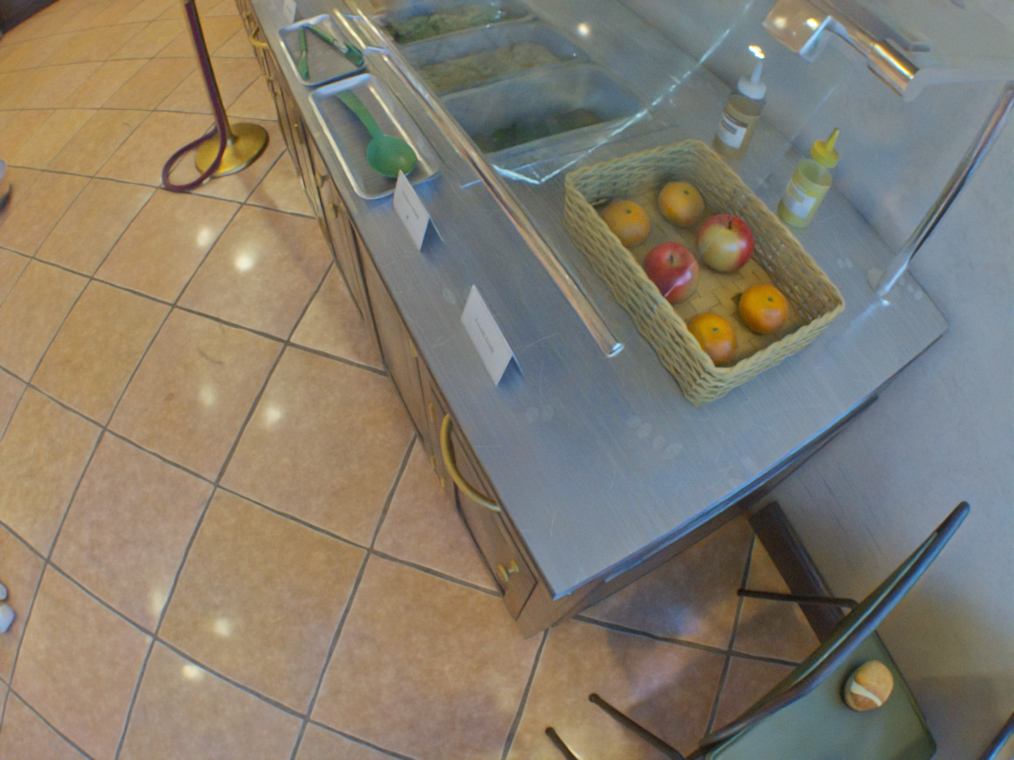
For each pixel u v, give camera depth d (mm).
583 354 650
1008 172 511
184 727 1115
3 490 1340
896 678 823
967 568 788
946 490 809
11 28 3107
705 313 634
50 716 1046
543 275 698
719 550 1411
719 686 1246
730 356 618
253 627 1263
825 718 796
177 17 2694
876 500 996
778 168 830
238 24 2572
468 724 1193
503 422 608
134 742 1068
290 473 1456
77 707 1080
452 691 1230
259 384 1570
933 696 920
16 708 1027
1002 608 709
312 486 1444
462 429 614
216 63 2369
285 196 1910
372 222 727
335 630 1280
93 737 1048
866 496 1021
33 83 2486
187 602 1272
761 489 880
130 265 1757
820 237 764
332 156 787
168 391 1543
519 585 932
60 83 2431
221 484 1428
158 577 1293
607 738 1186
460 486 753
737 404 630
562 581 535
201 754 1087
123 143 2090
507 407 616
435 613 1316
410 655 1265
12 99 2422
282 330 1654
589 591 769
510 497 571
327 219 1422
